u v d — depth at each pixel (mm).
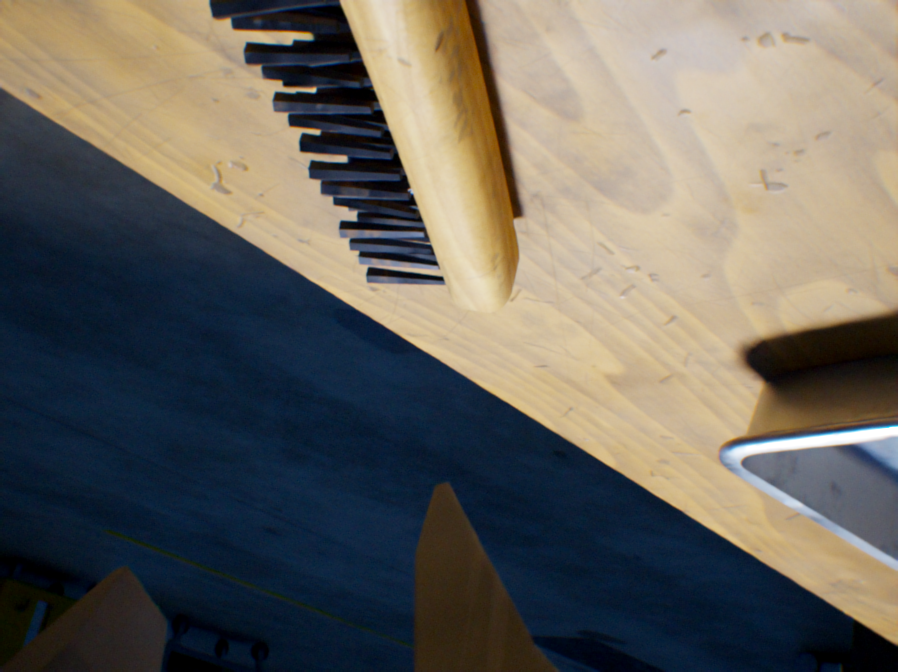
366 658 7574
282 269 2457
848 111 253
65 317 2980
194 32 274
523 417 2969
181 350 3028
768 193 287
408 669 7646
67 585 7302
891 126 254
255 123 305
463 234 277
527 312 376
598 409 439
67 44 290
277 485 4068
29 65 302
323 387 3066
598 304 360
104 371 3312
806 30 233
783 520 514
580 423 456
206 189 344
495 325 389
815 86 247
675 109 264
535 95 270
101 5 272
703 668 5551
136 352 3112
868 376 348
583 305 363
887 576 560
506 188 295
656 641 5196
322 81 242
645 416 436
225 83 291
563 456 3180
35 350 3266
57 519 5426
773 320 347
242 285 2574
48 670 116
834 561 555
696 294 342
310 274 382
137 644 132
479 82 252
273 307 2650
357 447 3482
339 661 7977
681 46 244
